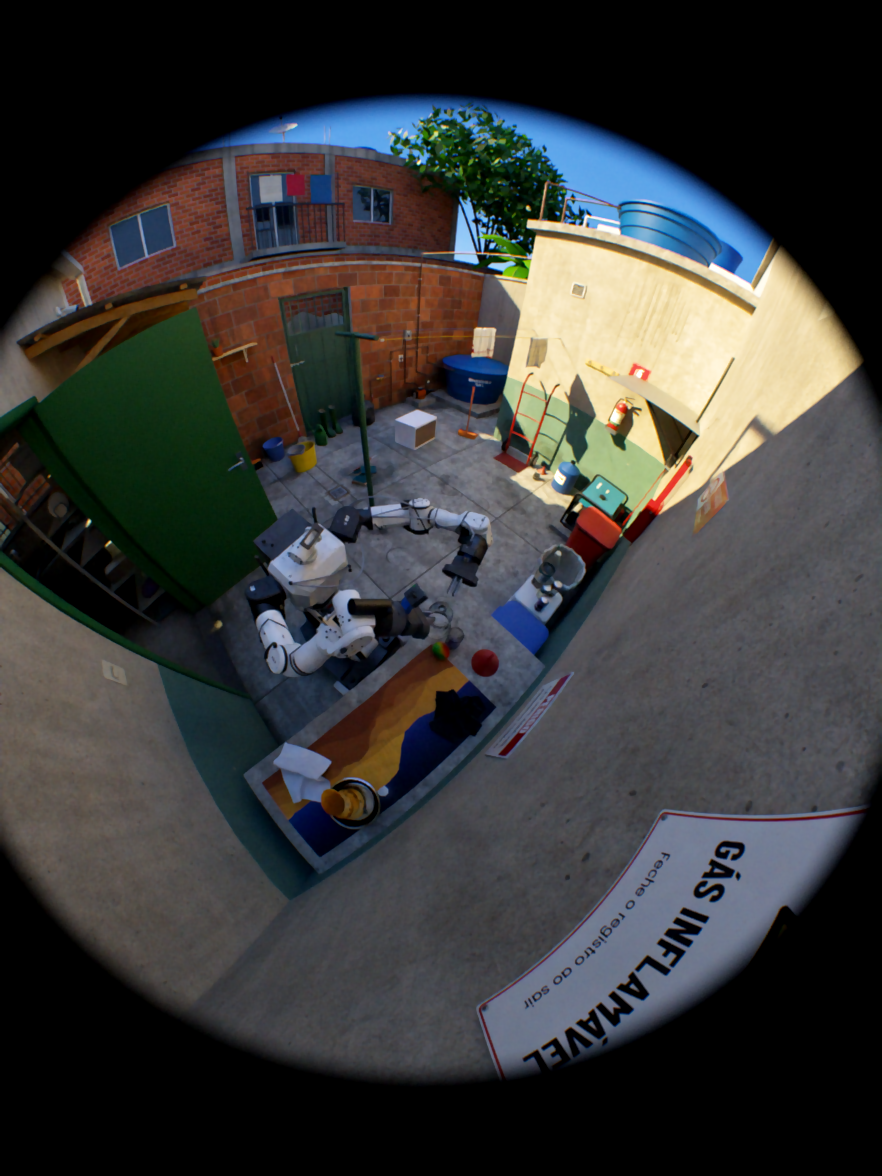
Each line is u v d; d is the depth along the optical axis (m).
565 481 2.855
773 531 0.178
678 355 1.248
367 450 1.856
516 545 2.546
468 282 2.786
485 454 3.321
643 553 0.905
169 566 1.534
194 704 0.998
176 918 0.178
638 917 0.063
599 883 0.115
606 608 0.899
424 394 3.945
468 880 0.240
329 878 0.565
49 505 0.688
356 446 3.295
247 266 1.785
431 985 0.087
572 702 0.533
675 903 0.053
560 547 1.985
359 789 0.848
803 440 0.124
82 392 0.466
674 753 0.170
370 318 2.594
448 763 0.917
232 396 2.278
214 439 1.284
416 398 3.907
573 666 0.747
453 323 3.374
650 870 0.091
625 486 2.560
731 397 0.609
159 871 0.254
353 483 2.894
